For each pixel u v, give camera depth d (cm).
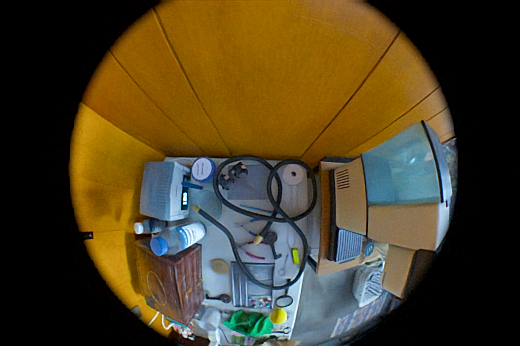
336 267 25.8
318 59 9.2
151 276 15.0
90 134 9.0
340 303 71.9
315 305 74.5
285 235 34.3
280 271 30.8
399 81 7.2
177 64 9.1
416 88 6.2
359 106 14.6
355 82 10.7
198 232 28.1
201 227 30.9
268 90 14.8
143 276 14.4
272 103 17.4
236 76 12.4
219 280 29.0
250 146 33.9
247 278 29.4
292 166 37.7
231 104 17.6
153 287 13.9
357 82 10.6
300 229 34.9
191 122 21.8
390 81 8.1
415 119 11.4
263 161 38.8
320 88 13.3
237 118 21.4
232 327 19.7
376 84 9.6
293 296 27.5
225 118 21.3
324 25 5.3
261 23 6.1
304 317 68.8
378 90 10.4
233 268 30.3
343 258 24.0
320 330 57.1
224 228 29.6
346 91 12.6
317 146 31.4
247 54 9.5
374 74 8.4
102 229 11.1
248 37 7.5
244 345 16.6
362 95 12.4
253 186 38.2
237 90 14.8
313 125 22.2
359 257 26.2
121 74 6.4
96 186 11.7
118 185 19.4
